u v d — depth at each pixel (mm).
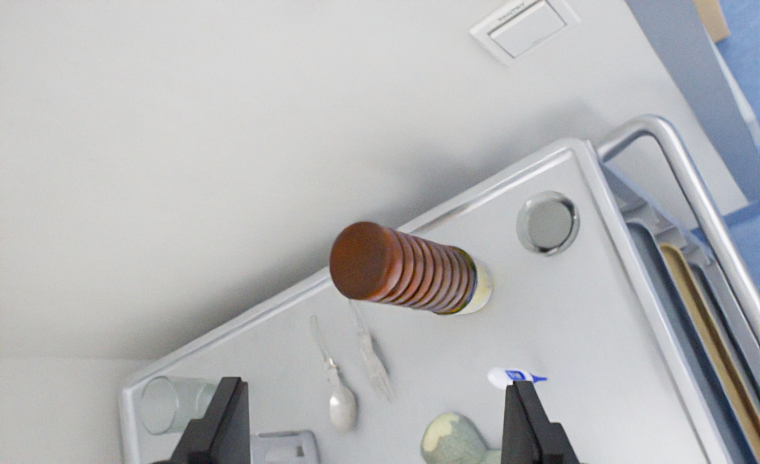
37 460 960
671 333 609
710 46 748
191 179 700
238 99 604
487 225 734
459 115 734
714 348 966
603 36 675
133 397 1008
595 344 645
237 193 752
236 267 932
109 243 773
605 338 641
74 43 493
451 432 666
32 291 827
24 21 463
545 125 810
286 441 764
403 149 767
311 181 774
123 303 935
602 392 633
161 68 541
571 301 666
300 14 530
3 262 745
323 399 812
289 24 537
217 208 770
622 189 813
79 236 740
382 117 695
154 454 959
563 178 695
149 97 568
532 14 587
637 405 614
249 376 886
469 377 712
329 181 786
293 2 516
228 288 992
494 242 725
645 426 607
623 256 635
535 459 165
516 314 696
